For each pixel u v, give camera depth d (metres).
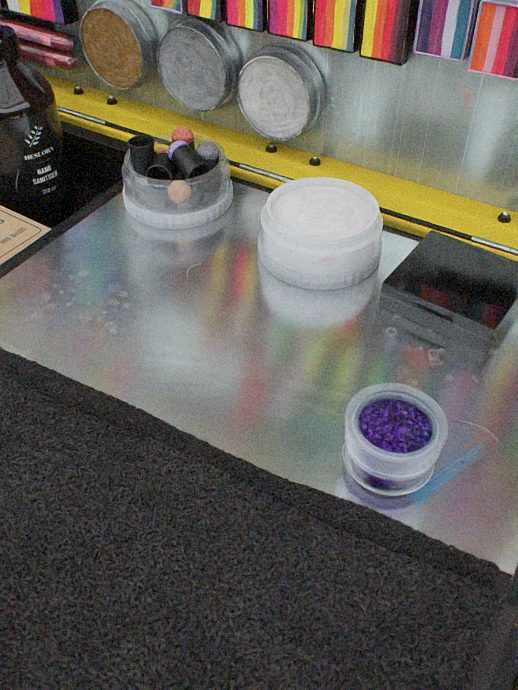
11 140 0.486
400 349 0.378
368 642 0.237
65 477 0.286
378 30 0.419
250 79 0.486
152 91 0.564
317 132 0.504
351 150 0.499
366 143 0.488
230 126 0.544
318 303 0.406
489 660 0.231
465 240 0.449
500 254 0.439
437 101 0.442
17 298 0.408
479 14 0.383
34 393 0.319
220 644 0.237
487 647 0.234
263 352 0.376
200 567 0.257
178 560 0.260
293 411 0.346
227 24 0.468
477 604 0.243
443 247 0.416
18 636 0.238
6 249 0.456
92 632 0.239
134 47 0.523
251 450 0.328
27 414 0.310
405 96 0.451
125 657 0.234
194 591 0.250
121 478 0.285
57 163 0.519
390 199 0.479
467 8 0.386
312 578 0.253
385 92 0.457
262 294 0.412
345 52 0.435
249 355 0.374
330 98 0.481
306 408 0.347
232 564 0.258
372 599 0.247
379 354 0.375
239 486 0.281
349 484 0.314
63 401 0.323
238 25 0.465
